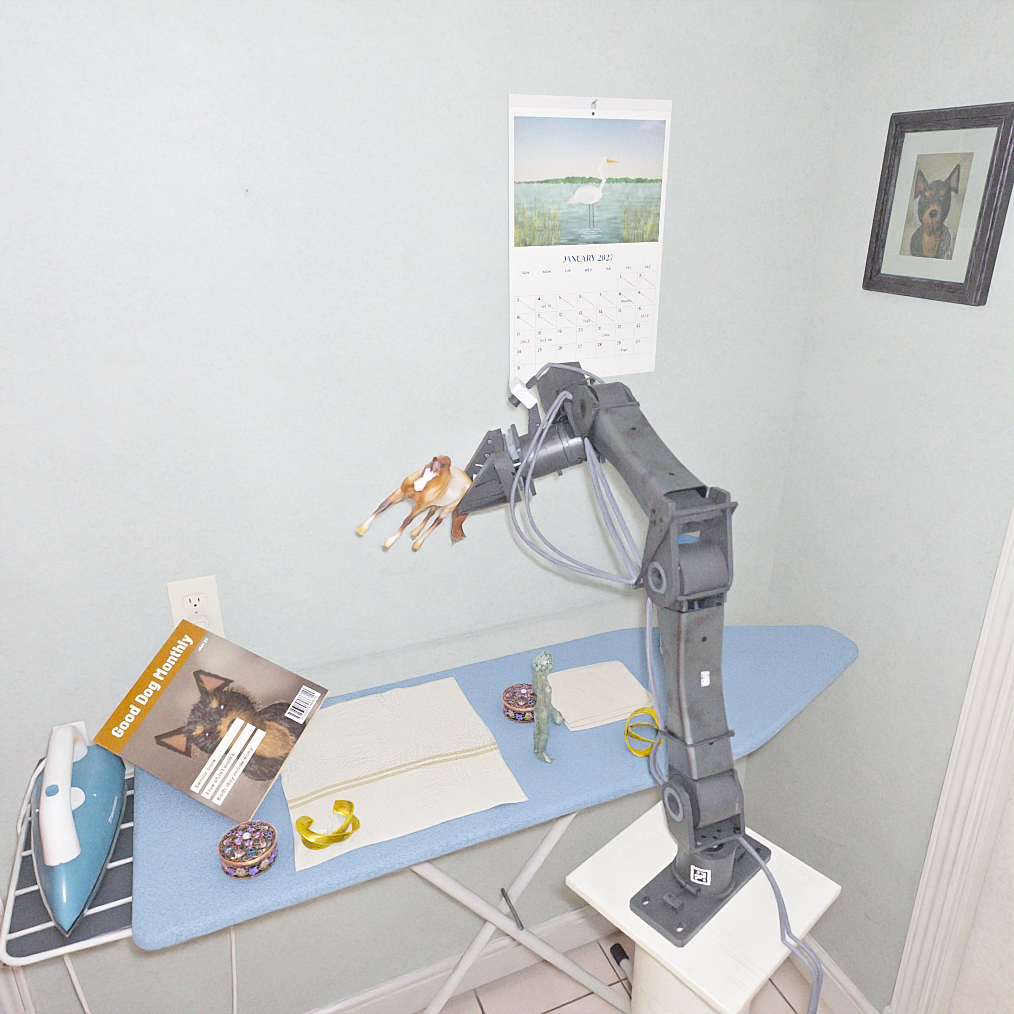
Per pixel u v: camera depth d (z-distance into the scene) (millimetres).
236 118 1052
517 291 1280
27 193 993
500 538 1438
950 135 1203
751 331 1498
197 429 1167
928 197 1250
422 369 1269
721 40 1278
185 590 1237
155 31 988
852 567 1527
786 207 1434
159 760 1121
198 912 949
